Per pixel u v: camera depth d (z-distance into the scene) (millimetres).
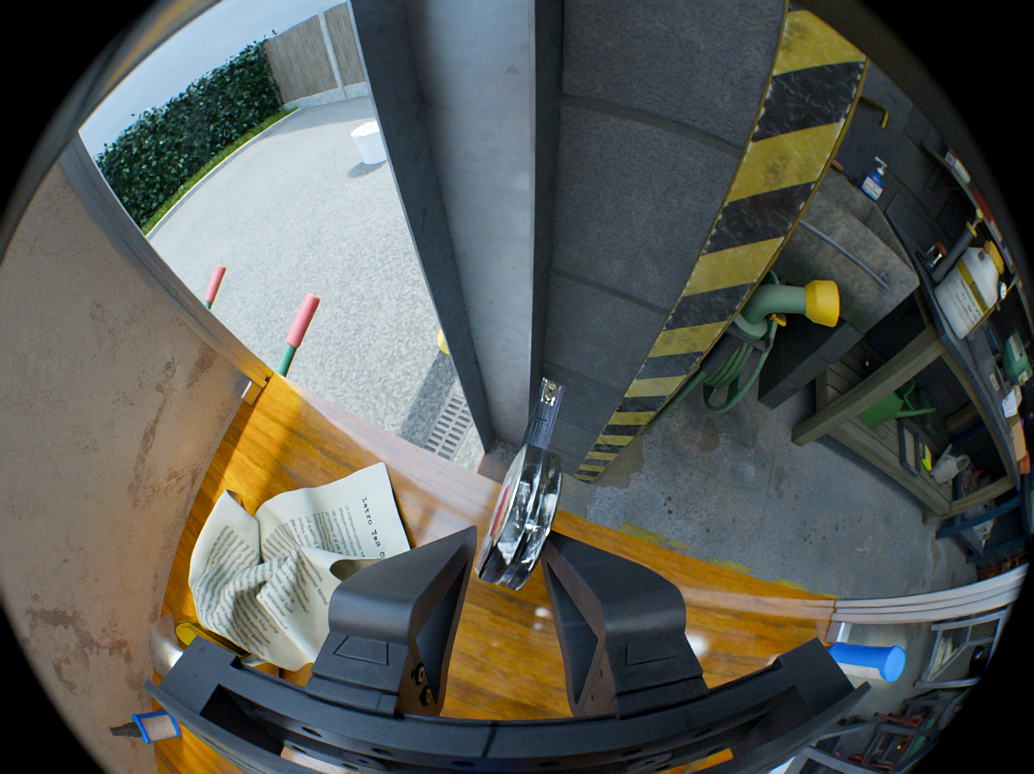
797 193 151
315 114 3260
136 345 138
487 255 415
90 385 102
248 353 237
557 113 198
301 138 2728
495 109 226
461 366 638
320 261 1580
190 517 218
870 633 656
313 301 681
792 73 76
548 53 138
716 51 98
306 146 2530
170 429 188
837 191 568
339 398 1230
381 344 1320
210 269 1730
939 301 319
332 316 1403
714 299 286
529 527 103
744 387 531
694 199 214
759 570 897
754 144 142
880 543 828
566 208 285
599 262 327
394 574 76
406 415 1190
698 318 318
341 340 1343
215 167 2851
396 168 263
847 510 927
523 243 371
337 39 2307
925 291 366
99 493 116
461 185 326
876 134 316
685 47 107
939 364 671
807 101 87
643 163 209
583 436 753
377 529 214
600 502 1041
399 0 121
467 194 335
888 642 586
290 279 1545
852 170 510
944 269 274
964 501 466
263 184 2234
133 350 136
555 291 398
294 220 1813
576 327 440
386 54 162
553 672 176
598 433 702
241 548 185
